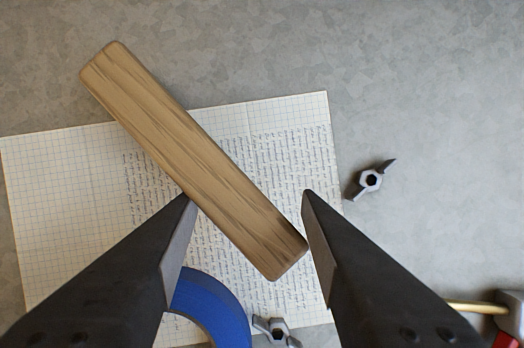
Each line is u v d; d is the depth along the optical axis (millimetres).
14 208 205
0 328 208
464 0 209
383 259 107
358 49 208
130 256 104
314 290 210
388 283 95
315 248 135
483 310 198
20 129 205
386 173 210
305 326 211
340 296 100
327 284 113
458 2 209
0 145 204
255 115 207
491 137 211
